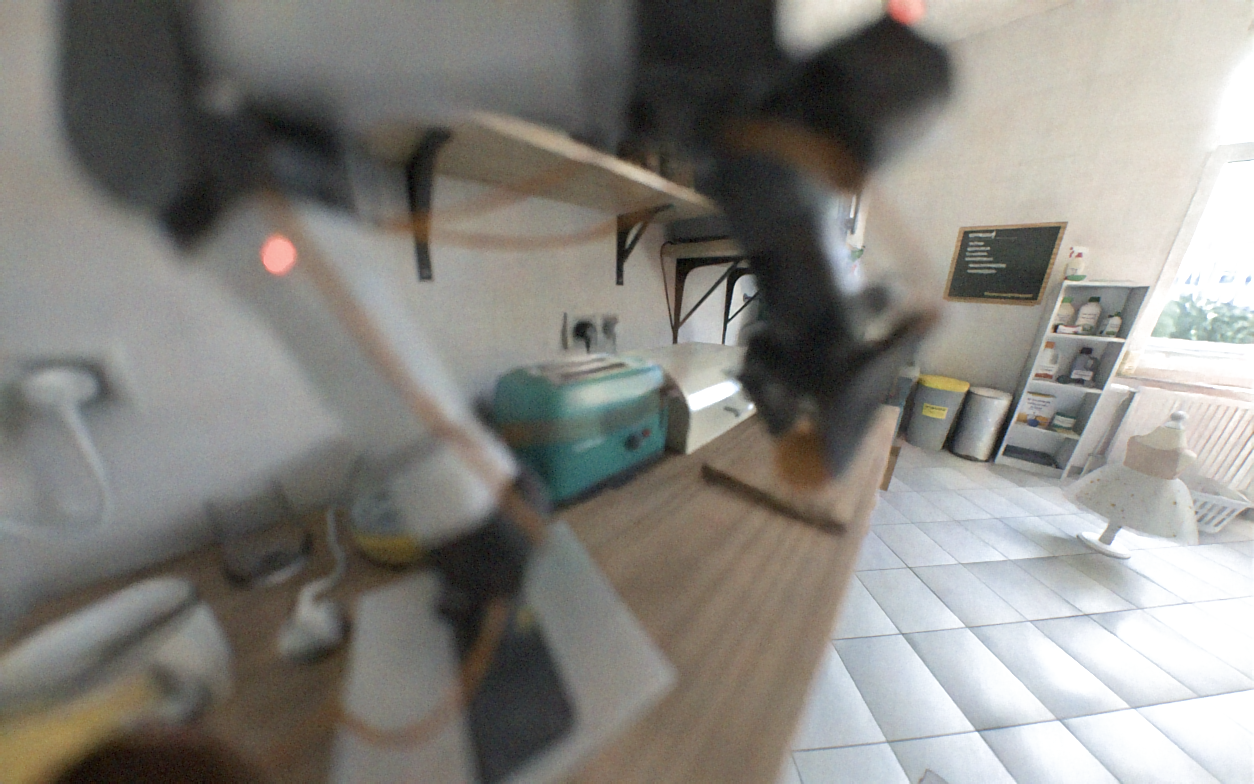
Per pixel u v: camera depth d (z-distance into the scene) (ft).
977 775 2.342
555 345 2.197
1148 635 3.345
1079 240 6.346
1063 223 6.427
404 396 0.546
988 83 6.760
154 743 0.395
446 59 0.393
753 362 0.660
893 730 2.678
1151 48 5.139
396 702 0.667
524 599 0.786
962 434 7.859
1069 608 3.752
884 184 8.657
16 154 0.698
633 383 1.605
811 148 0.329
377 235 1.345
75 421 0.806
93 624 0.623
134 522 0.982
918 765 2.432
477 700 0.662
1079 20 5.634
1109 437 6.578
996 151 6.948
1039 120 6.356
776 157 0.426
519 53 0.389
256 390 1.162
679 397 1.942
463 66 0.399
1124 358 6.232
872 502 1.543
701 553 1.236
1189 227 5.454
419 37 0.382
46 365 0.788
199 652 0.608
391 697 0.676
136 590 0.678
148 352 0.941
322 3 0.362
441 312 1.622
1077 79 5.847
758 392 0.752
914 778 2.355
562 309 2.172
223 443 1.119
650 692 0.721
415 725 0.630
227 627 0.836
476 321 1.768
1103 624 3.515
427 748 0.595
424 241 1.443
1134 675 2.956
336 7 0.365
